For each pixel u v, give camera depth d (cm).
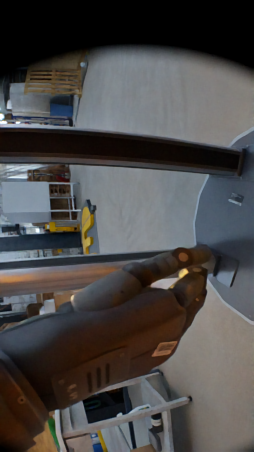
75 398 9.9
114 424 120.8
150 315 11.4
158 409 130.6
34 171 730.0
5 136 35.8
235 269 62.1
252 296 57.9
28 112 564.3
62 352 9.1
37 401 8.1
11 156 37.7
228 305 67.1
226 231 64.6
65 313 10.6
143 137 43.9
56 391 8.9
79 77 418.9
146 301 11.8
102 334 10.1
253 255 56.3
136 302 11.6
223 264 66.4
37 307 421.0
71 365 9.1
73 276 53.6
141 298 12.0
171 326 12.2
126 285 12.0
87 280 55.4
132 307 11.3
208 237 72.6
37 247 539.8
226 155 52.1
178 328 12.8
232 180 59.8
